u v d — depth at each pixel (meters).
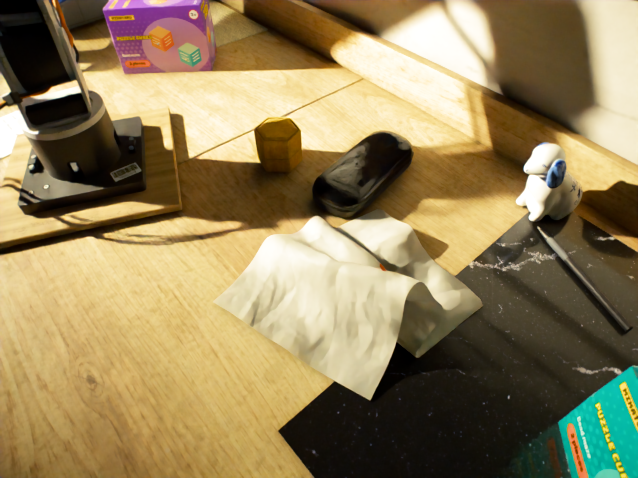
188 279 0.436
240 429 0.340
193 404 0.353
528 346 0.386
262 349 0.386
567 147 0.496
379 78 0.679
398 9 0.610
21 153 0.556
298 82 0.698
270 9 0.807
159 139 0.575
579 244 0.467
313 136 0.600
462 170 0.553
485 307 0.413
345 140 0.595
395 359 0.377
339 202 0.478
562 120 0.506
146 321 0.404
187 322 0.404
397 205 0.510
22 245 0.465
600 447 0.280
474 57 0.556
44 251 0.459
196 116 0.631
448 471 0.317
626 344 0.386
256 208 0.505
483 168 0.556
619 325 0.399
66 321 0.403
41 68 0.431
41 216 0.479
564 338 0.391
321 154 0.574
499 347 0.385
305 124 0.620
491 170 0.553
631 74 0.423
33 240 0.464
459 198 0.518
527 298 0.420
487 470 0.317
